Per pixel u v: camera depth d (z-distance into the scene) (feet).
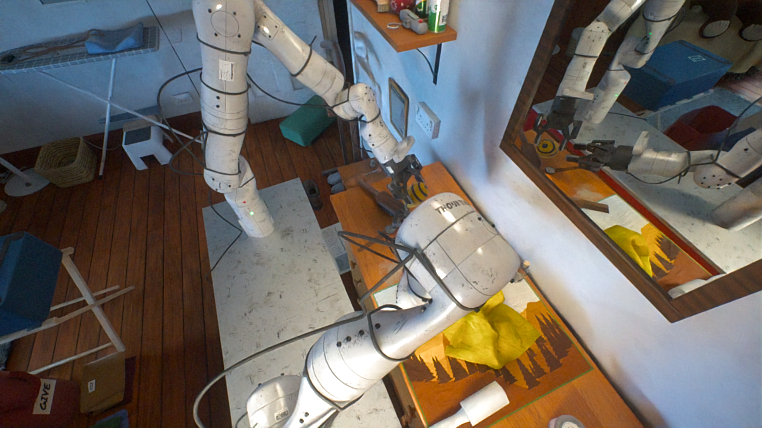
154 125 8.348
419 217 0.901
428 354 2.633
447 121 3.679
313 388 1.209
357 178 5.874
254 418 1.512
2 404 4.115
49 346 5.667
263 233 3.337
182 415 5.011
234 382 2.537
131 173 8.285
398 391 4.240
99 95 7.897
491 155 3.090
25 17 6.409
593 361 2.699
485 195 3.431
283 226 3.466
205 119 2.097
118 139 8.815
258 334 2.764
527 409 2.396
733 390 1.741
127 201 7.704
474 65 2.886
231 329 2.792
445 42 3.198
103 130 8.540
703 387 1.889
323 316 2.856
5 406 4.066
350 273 6.487
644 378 2.264
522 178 2.774
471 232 0.869
